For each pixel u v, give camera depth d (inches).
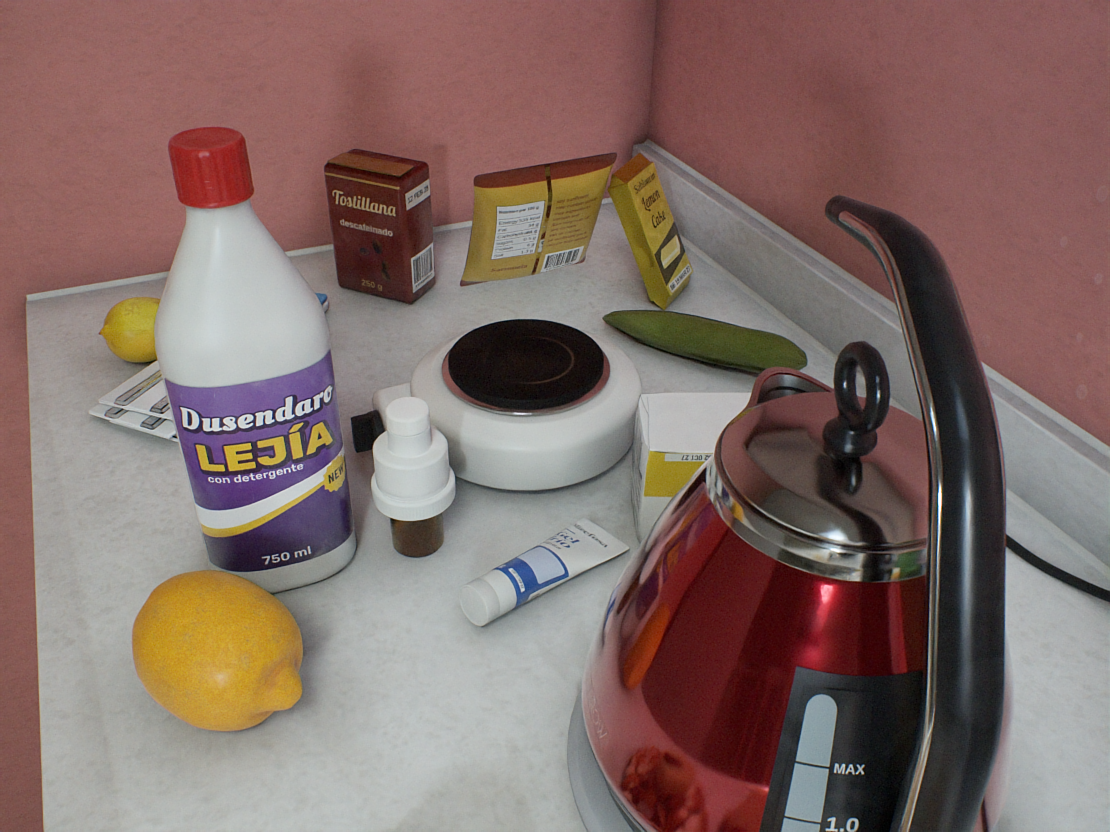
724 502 15.05
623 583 17.63
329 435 21.64
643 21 38.81
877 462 14.61
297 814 18.63
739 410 24.37
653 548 16.66
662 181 39.91
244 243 19.02
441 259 37.77
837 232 31.80
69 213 33.86
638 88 40.28
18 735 44.75
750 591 14.60
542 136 39.65
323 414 21.24
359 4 34.13
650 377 31.19
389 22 34.86
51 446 27.84
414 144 37.62
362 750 19.80
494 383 26.04
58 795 18.89
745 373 31.46
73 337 32.70
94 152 33.17
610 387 26.68
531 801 18.92
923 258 12.50
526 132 39.27
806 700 14.34
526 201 31.73
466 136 38.32
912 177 28.25
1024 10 23.68
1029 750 20.01
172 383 19.84
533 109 38.87
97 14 31.08
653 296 34.65
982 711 12.12
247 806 18.75
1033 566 24.40
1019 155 24.74
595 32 38.23
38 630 22.28
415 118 37.10
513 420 25.36
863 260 30.96
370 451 27.85
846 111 30.14
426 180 33.44
